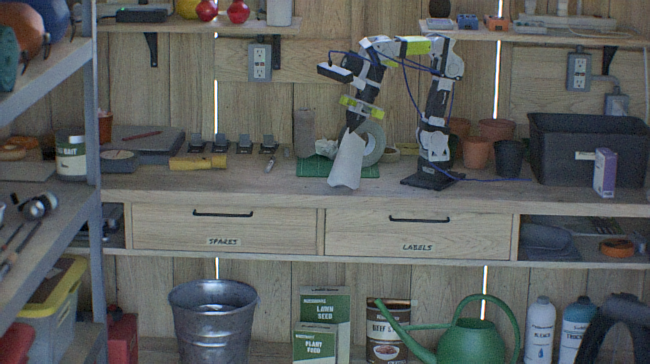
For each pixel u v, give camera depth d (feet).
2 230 8.833
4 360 7.931
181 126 12.078
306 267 12.476
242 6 10.844
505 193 10.326
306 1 11.668
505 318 12.574
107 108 12.048
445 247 10.445
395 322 11.442
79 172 10.384
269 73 11.587
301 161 11.184
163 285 12.591
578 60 11.481
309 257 10.512
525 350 11.976
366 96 10.152
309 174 10.748
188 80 11.937
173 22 11.018
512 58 11.630
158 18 10.945
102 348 10.541
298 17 11.454
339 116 11.995
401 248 10.458
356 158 10.362
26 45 8.325
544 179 10.554
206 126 11.908
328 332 11.103
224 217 10.431
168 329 12.738
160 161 10.984
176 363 11.854
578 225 11.435
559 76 11.665
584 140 10.395
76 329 10.285
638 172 10.486
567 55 11.561
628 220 11.673
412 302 11.791
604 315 10.008
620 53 11.574
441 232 10.405
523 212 10.150
